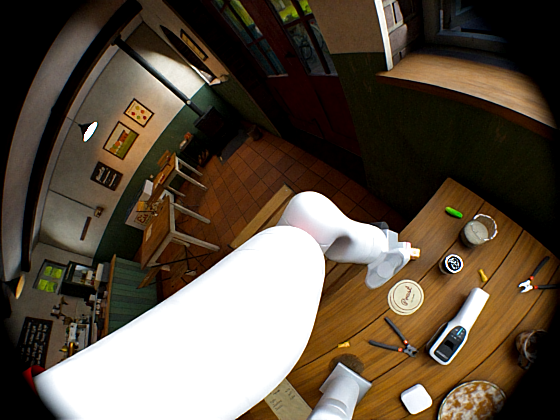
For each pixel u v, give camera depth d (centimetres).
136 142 272.4
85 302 264.9
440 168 50.6
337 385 33.5
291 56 90.1
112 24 95.9
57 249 271.4
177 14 87.5
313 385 42.4
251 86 167.7
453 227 39.0
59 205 236.6
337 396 28.5
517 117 15.7
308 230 16.5
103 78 171.9
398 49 34.8
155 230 171.5
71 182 232.8
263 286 6.6
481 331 24.7
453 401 20.3
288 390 45.1
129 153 276.8
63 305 217.0
